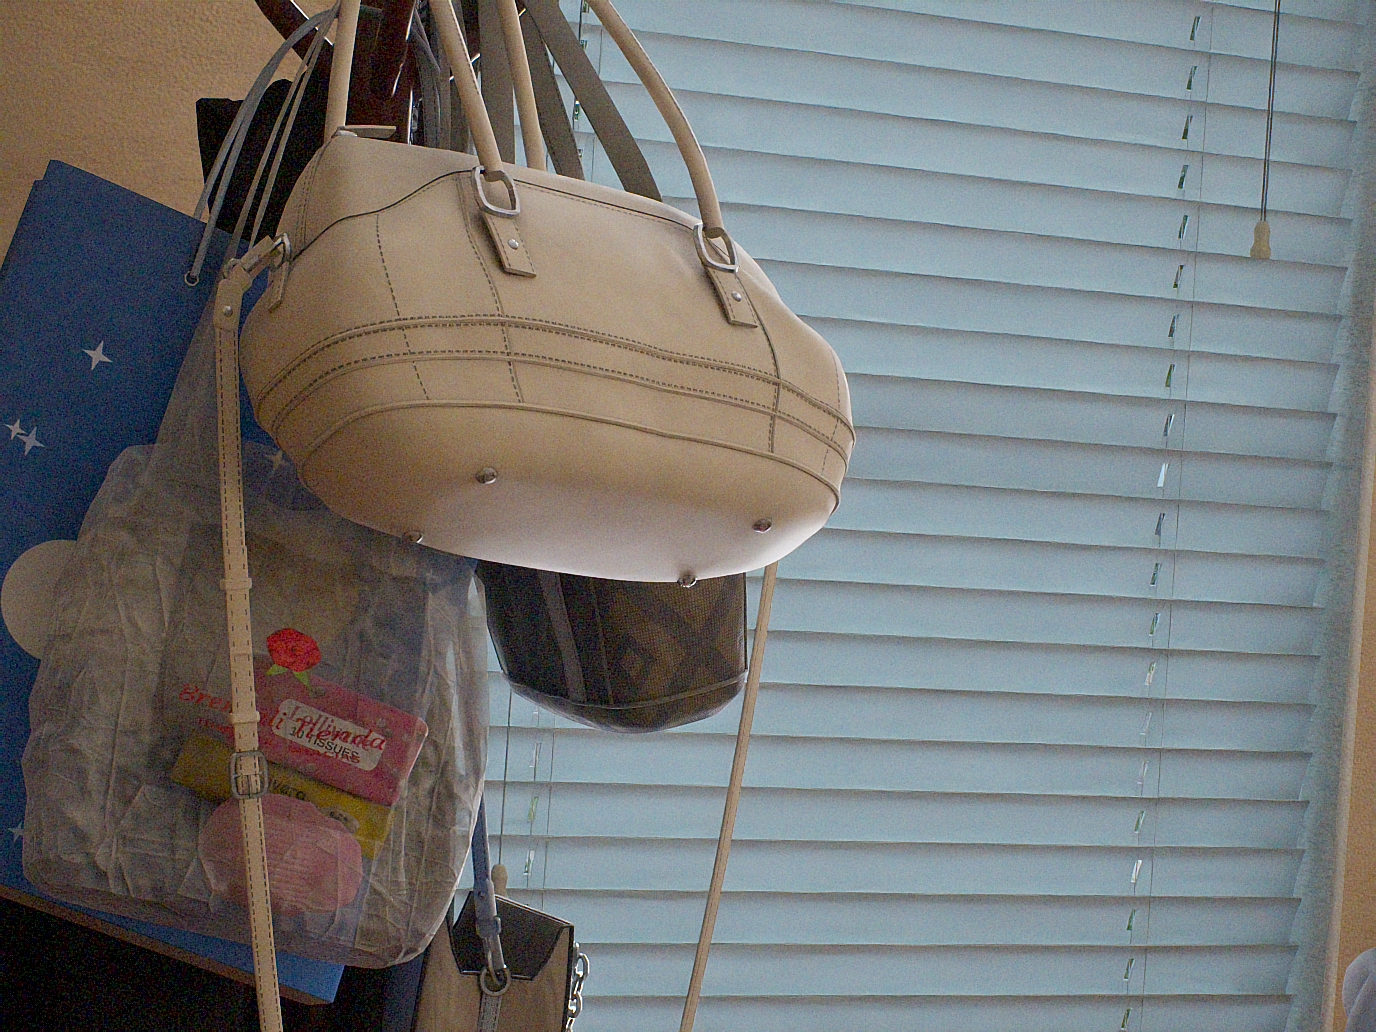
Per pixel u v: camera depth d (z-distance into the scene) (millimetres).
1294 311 2692
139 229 1759
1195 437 2675
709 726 2515
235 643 1581
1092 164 2621
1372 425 2693
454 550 1624
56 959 1951
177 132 2286
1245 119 2671
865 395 2548
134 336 1747
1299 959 2735
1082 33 2619
